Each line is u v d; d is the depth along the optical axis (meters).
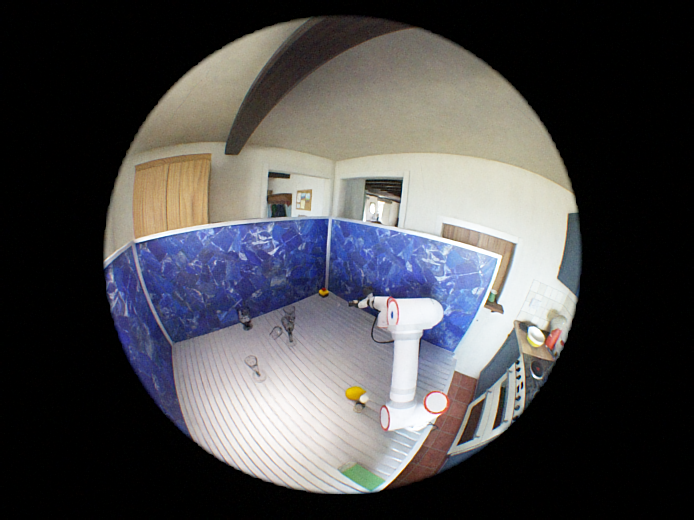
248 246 0.890
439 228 1.268
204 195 0.725
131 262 0.246
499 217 0.847
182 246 0.556
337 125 0.943
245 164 1.220
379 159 1.565
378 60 0.261
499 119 0.289
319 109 0.712
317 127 0.982
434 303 0.492
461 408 0.696
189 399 0.250
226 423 0.253
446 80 0.254
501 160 0.665
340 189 2.079
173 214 0.582
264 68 0.228
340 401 0.529
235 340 0.769
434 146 0.994
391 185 3.214
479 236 1.104
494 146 0.556
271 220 0.948
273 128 0.929
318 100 0.608
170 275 0.510
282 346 0.829
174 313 0.532
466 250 0.694
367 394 0.571
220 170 1.055
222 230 0.734
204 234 0.652
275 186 3.537
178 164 0.495
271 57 0.192
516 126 0.232
